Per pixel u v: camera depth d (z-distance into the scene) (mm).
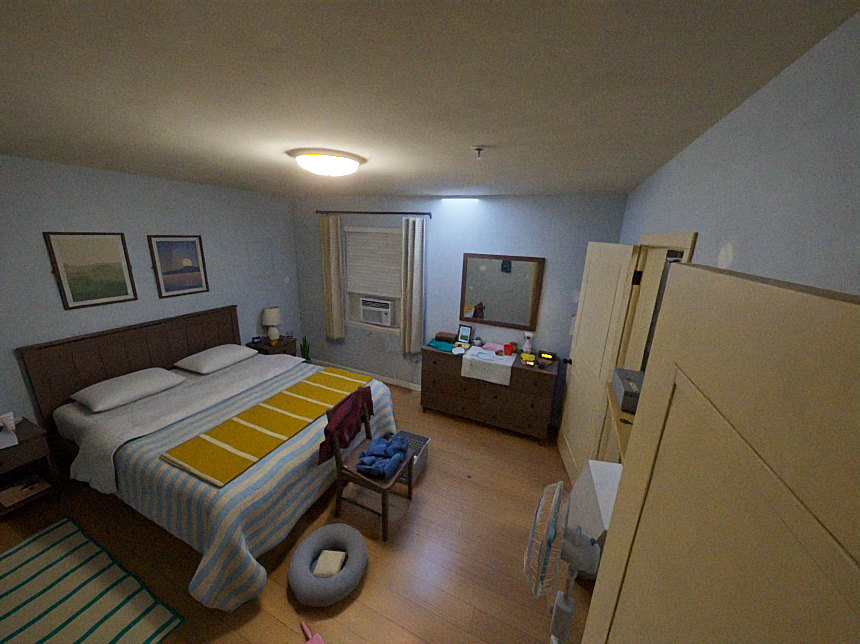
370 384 2916
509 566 1993
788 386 231
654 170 1793
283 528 1938
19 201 2194
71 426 2300
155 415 2285
